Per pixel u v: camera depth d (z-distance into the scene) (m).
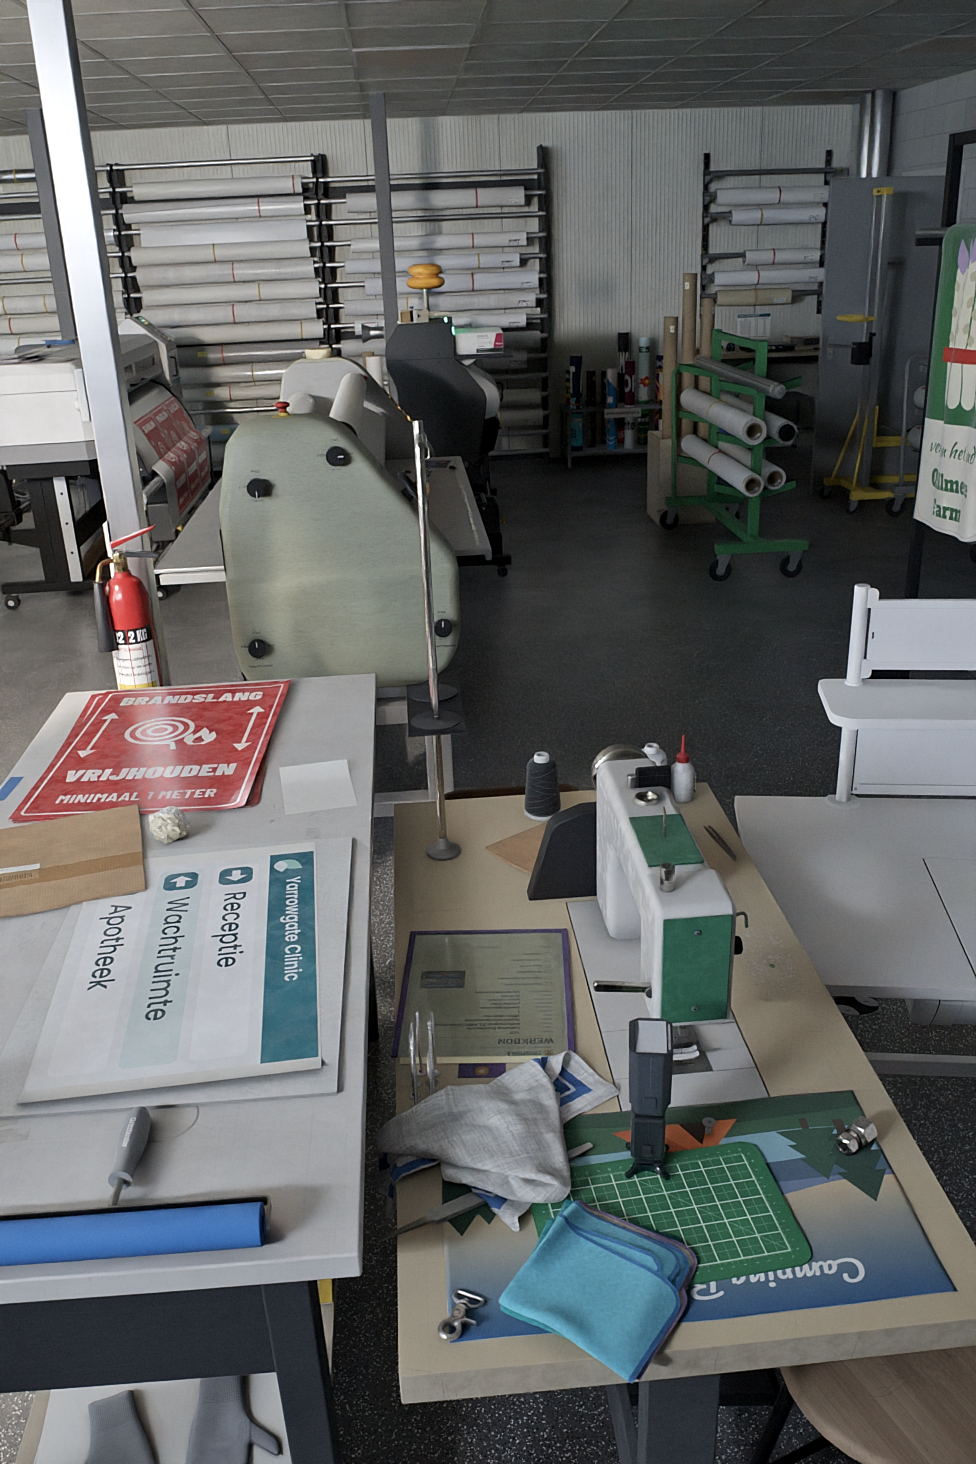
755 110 9.051
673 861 1.419
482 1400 1.902
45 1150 1.214
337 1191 1.147
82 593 6.592
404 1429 1.859
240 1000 1.438
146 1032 1.385
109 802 1.978
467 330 5.870
